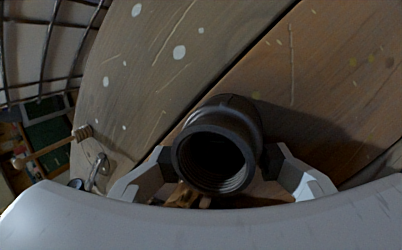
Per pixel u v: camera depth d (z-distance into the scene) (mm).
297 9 66
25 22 294
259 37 89
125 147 157
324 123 81
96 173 199
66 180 1434
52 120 1693
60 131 1719
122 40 115
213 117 66
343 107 73
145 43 108
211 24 88
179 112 117
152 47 107
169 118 122
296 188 62
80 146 211
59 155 1525
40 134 1440
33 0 269
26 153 1245
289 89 84
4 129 1283
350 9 52
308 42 71
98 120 163
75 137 153
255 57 86
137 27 106
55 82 712
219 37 89
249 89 93
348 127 75
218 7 82
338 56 66
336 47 64
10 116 923
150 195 72
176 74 108
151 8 97
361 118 69
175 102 116
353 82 66
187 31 95
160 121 127
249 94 94
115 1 104
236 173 71
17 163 81
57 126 1717
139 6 98
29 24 323
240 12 79
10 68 370
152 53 109
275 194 111
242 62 89
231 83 96
